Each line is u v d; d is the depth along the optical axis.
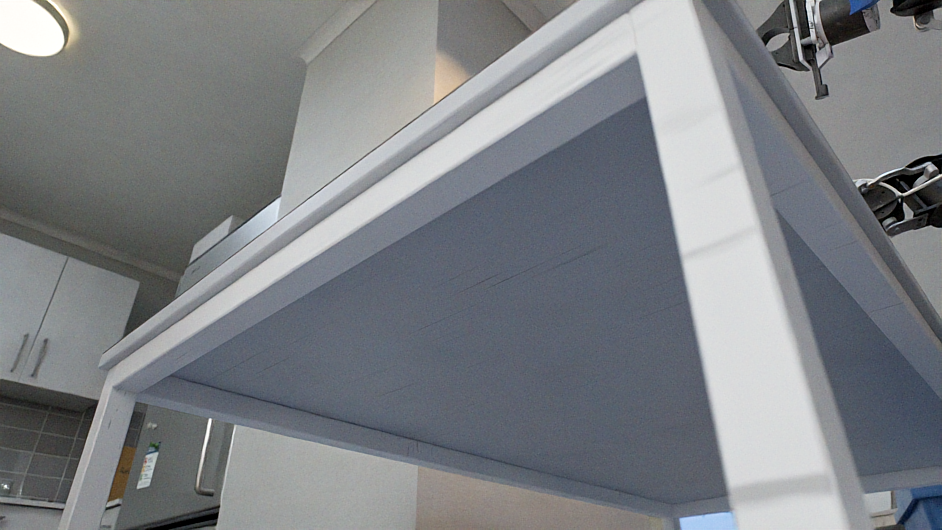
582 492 1.307
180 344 0.601
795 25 0.736
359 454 1.292
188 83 2.631
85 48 2.465
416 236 0.498
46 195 3.292
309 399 0.840
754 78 0.348
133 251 3.785
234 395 0.814
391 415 0.903
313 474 1.377
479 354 0.708
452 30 1.879
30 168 3.099
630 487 1.375
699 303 0.225
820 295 0.591
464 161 0.372
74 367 3.099
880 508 5.259
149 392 0.735
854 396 0.852
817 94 0.735
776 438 0.189
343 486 1.288
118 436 0.693
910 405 0.889
